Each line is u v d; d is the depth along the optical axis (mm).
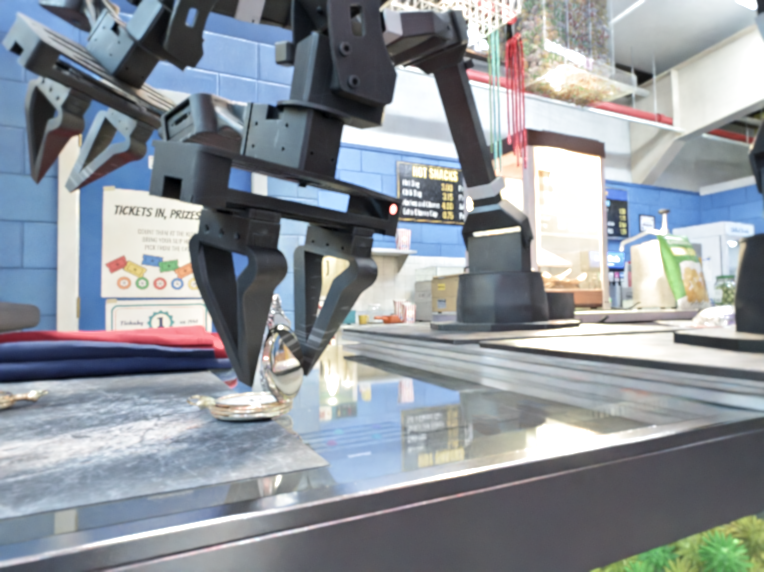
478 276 716
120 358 468
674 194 6422
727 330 421
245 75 2629
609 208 5808
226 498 179
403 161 4655
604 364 368
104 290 2296
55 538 131
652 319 1681
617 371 361
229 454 205
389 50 596
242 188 2597
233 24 2614
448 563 175
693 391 304
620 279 5102
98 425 262
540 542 193
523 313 697
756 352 321
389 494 165
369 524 162
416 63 671
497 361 492
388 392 841
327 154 268
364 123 277
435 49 606
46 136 394
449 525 176
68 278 2222
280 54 282
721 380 288
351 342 3691
